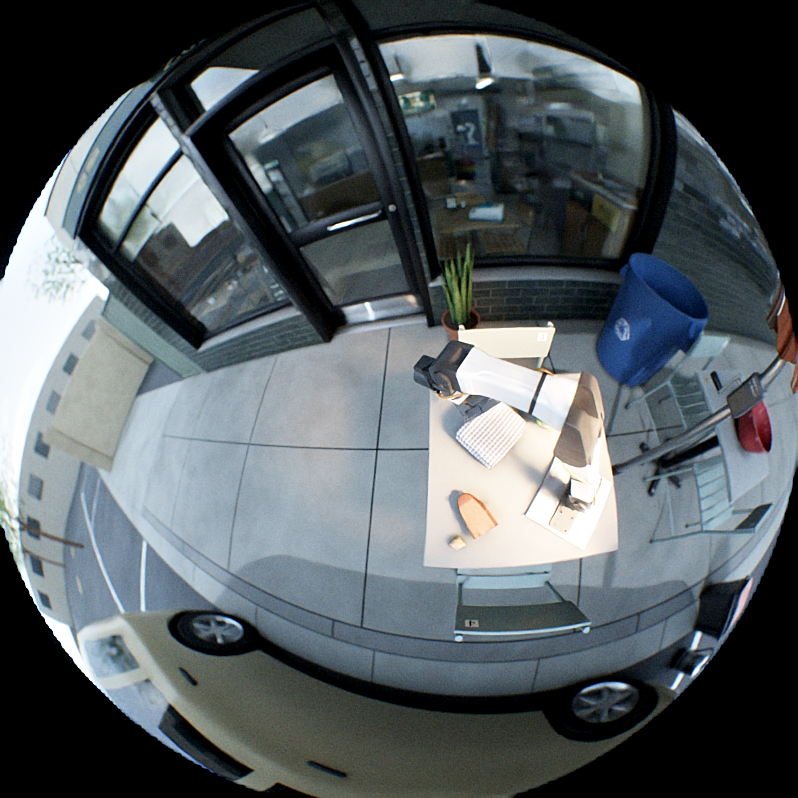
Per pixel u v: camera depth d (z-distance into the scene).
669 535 0.661
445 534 0.581
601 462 0.520
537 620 0.368
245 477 1.764
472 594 0.986
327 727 0.360
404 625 0.984
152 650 0.356
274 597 1.218
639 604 0.558
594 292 1.266
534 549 0.487
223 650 0.697
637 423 1.060
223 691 0.374
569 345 1.477
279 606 1.178
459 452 0.679
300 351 2.272
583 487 0.359
